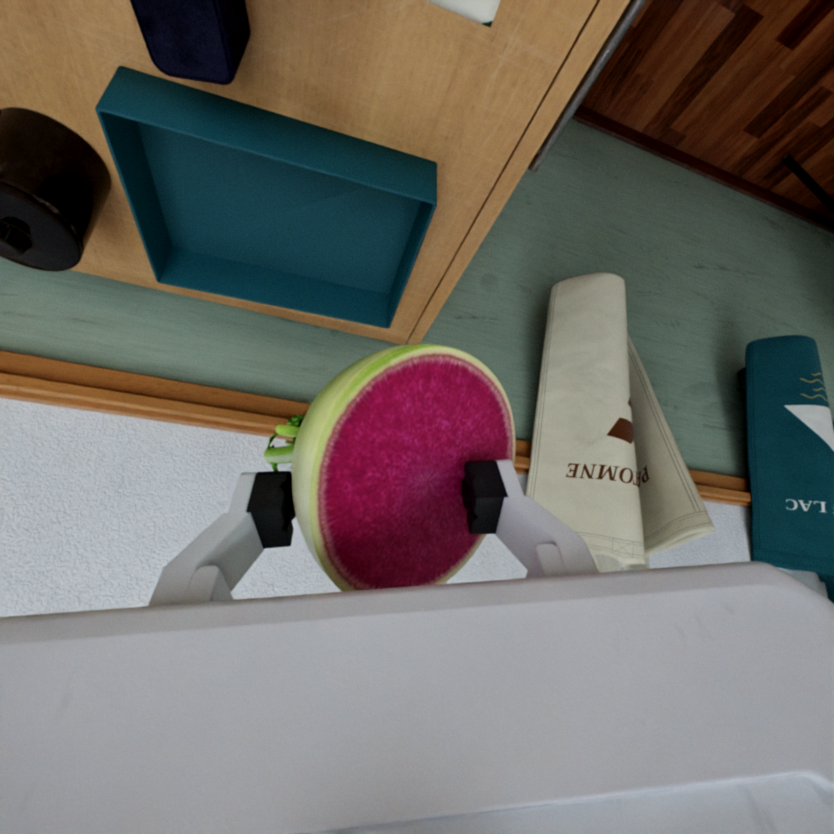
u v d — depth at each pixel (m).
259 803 0.066
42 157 0.323
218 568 0.105
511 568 0.565
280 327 0.590
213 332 0.555
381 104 0.323
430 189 0.345
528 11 0.273
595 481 0.572
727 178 1.277
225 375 0.538
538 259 0.841
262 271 0.468
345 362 0.603
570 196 0.970
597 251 0.920
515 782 0.069
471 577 0.542
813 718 0.077
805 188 1.342
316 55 0.297
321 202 0.397
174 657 0.082
